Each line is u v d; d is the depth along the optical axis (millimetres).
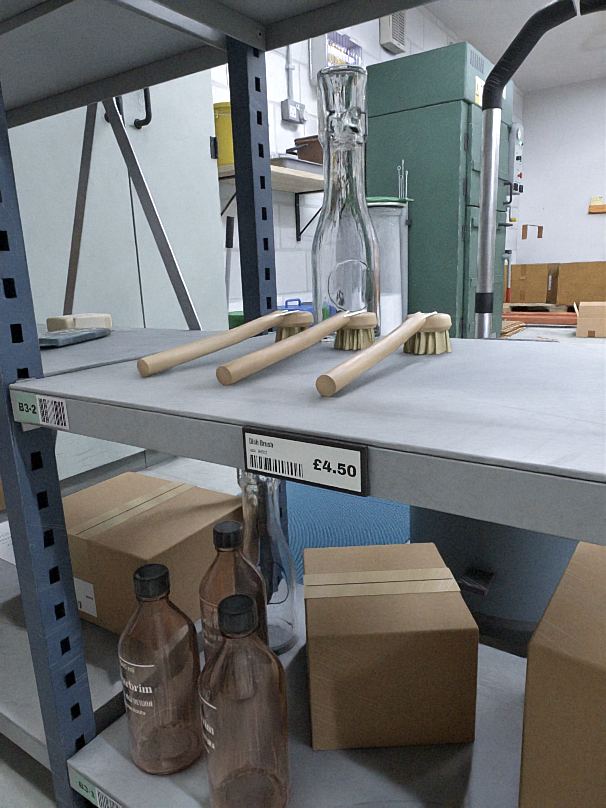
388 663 549
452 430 302
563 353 526
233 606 477
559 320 4839
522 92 6092
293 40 684
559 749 407
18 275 484
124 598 740
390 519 1354
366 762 557
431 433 298
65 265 1428
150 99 1590
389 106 3283
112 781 547
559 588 467
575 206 6093
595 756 392
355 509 1417
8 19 657
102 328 835
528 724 417
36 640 550
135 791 535
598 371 439
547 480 247
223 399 394
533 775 423
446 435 294
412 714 564
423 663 550
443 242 3278
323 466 309
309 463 313
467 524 801
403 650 546
